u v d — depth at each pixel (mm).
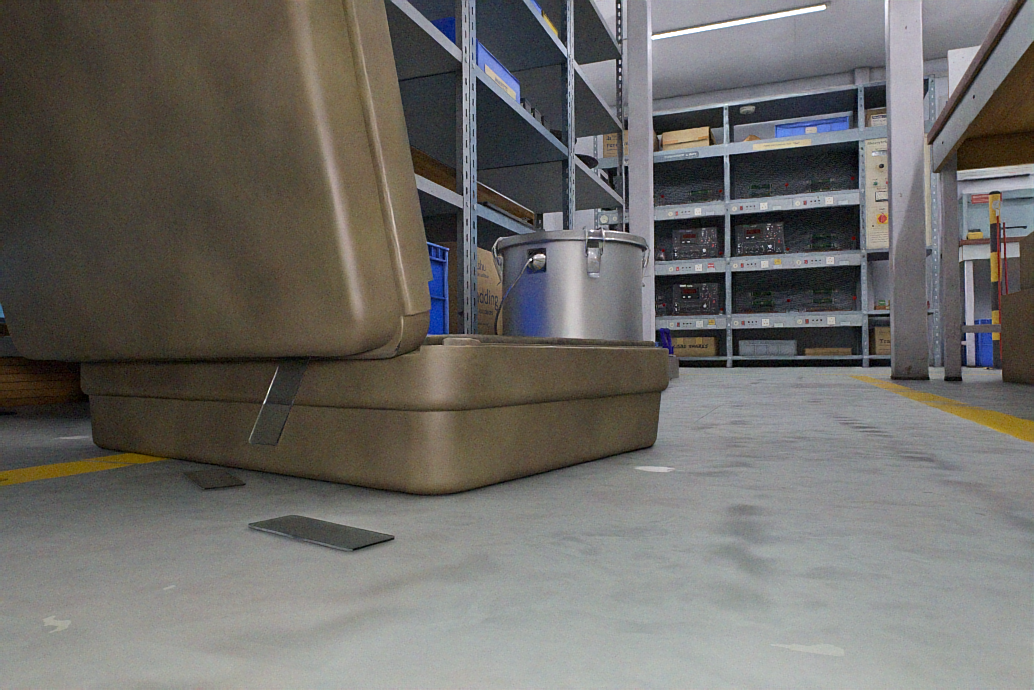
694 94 5986
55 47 454
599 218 5677
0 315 695
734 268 5288
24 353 604
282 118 347
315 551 295
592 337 1601
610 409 553
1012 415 934
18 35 478
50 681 178
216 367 515
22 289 574
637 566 270
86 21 426
